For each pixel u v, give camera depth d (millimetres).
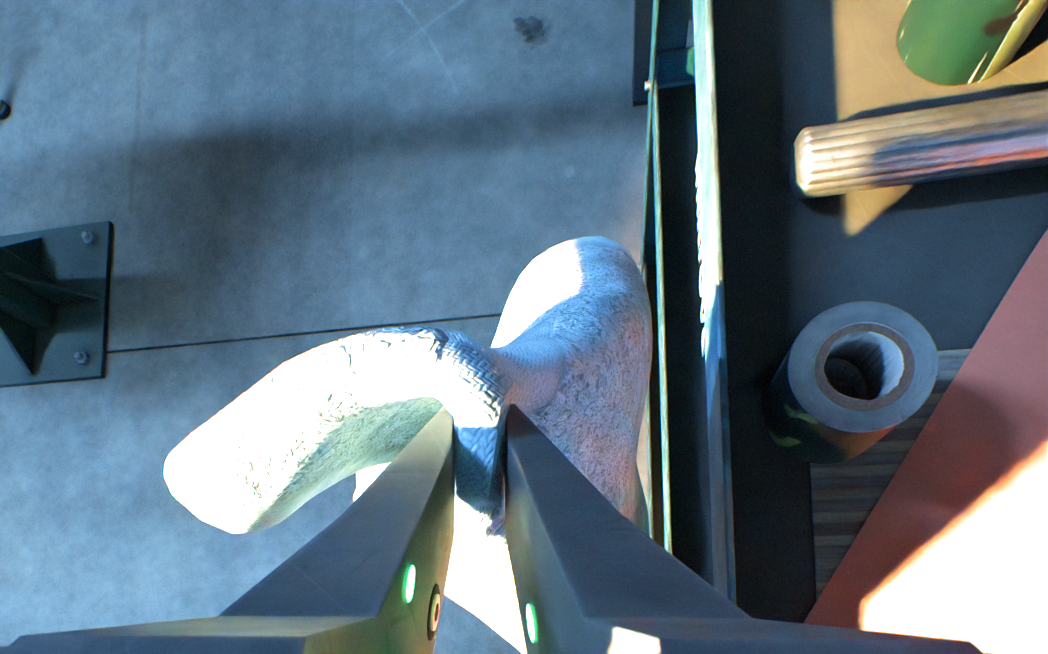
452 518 118
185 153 1380
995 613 290
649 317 200
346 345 119
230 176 1352
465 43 1270
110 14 1454
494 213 1227
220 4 1396
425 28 1291
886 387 278
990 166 294
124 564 1322
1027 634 287
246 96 1362
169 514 1311
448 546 117
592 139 1201
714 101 297
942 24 292
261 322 1307
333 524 91
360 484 213
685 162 685
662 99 696
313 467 135
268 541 1262
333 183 1302
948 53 301
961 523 296
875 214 317
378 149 1288
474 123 1252
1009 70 311
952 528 297
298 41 1348
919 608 297
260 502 135
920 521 300
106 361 1374
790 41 333
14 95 1489
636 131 1185
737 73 337
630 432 184
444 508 109
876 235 316
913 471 302
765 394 316
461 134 1255
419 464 104
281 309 1301
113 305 1383
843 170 301
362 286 1269
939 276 309
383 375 120
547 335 148
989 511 294
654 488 997
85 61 1456
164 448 1327
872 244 316
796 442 297
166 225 1374
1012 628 289
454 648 1169
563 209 1200
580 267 205
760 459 318
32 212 1449
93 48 1455
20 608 1363
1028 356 297
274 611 77
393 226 1267
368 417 133
